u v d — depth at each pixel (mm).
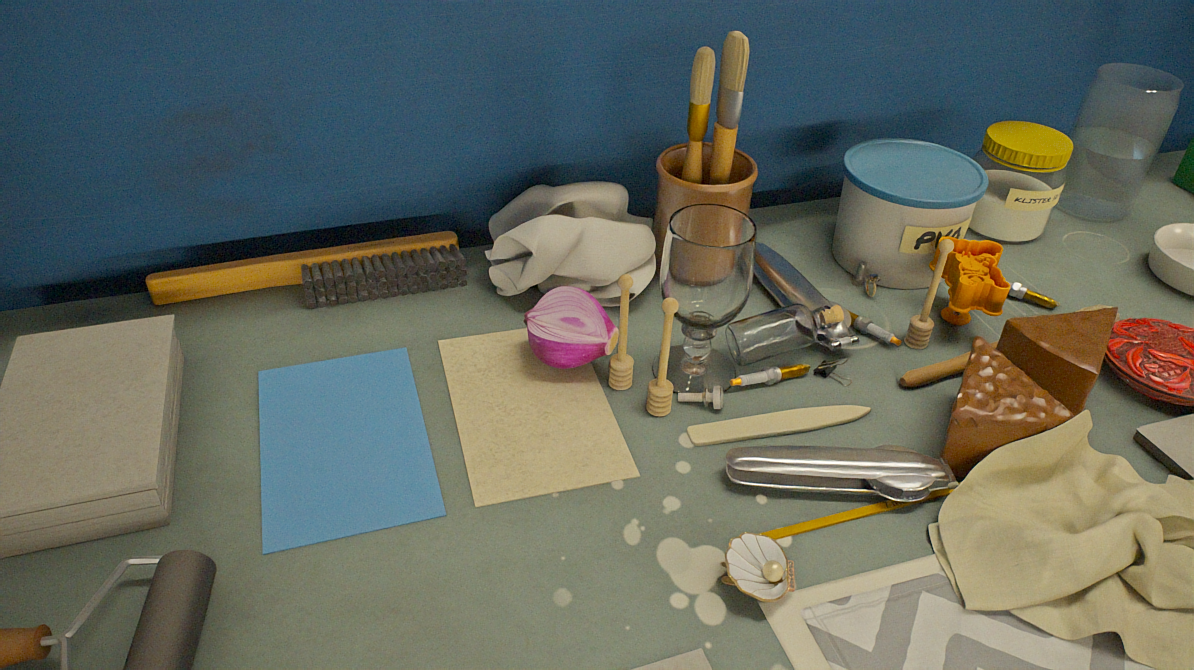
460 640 551
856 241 879
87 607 533
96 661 532
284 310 824
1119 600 570
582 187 856
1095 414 740
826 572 601
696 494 655
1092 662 551
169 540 607
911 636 562
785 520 637
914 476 640
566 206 884
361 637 551
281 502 635
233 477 655
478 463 672
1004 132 939
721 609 574
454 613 567
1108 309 742
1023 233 947
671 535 623
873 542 623
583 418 716
